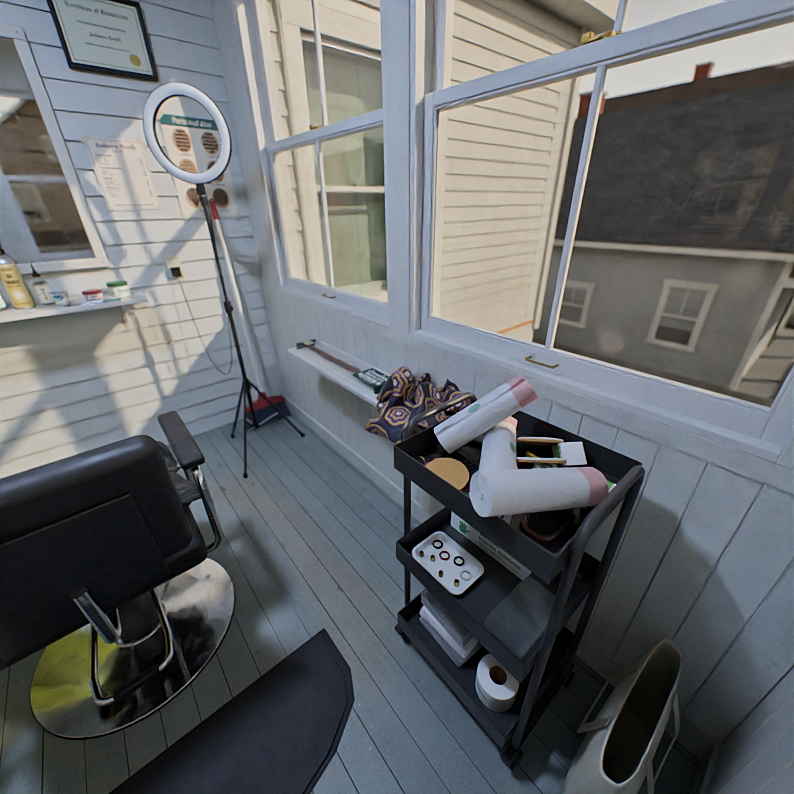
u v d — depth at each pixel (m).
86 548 0.726
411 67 0.960
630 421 0.810
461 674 0.989
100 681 1.075
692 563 0.799
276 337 2.322
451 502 0.696
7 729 1.001
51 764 0.937
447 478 0.764
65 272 1.654
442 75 0.976
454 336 1.192
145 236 1.787
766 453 0.651
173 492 0.820
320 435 2.236
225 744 0.959
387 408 1.187
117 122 1.593
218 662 1.141
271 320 2.291
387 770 0.917
